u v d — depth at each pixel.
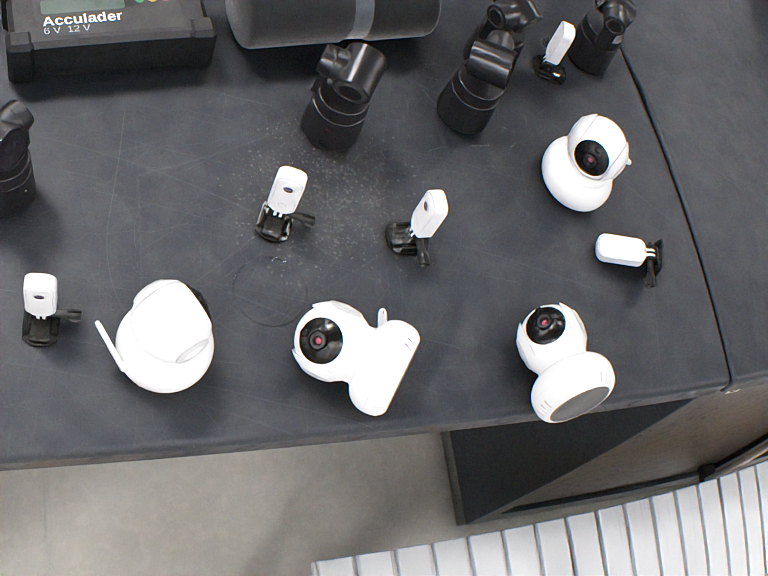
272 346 0.954
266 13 1.007
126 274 0.986
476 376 0.937
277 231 0.991
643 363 0.936
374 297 0.972
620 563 1.063
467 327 0.957
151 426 0.926
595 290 0.970
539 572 1.067
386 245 0.994
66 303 0.976
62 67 1.057
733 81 1.095
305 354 0.897
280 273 0.983
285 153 1.038
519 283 0.975
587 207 0.984
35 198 1.021
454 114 1.025
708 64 1.103
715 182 1.026
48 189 1.025
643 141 1.046
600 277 0.976
